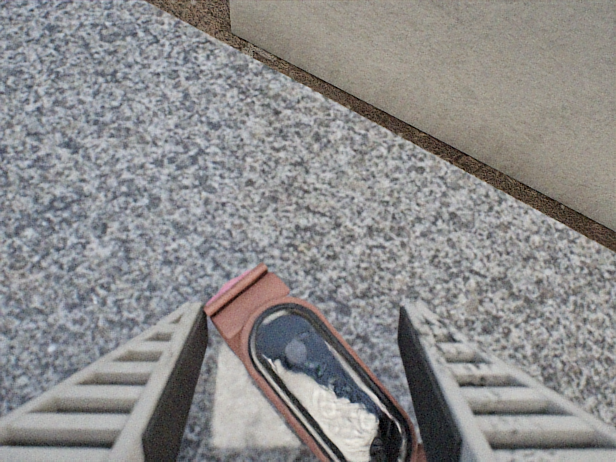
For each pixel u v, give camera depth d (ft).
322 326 0.363
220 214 0.538
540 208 3.604
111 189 0.535
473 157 3.634
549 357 0.525
